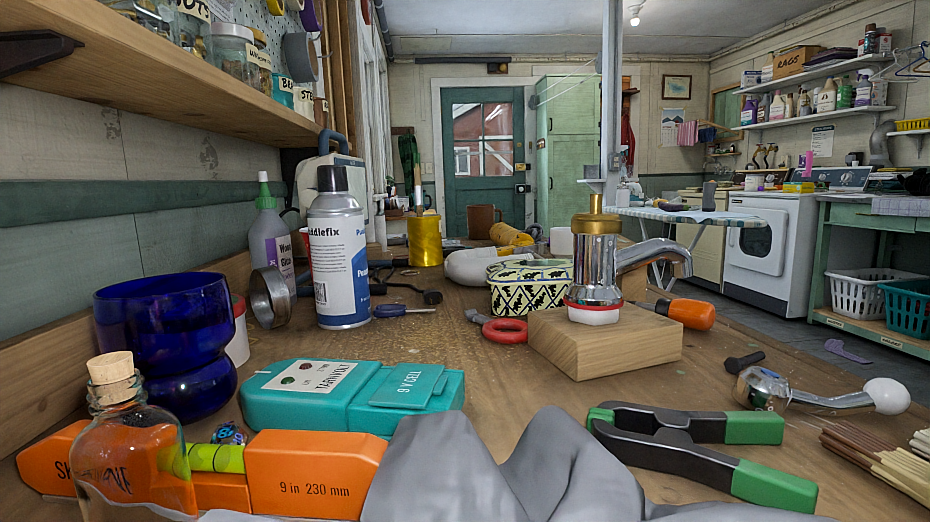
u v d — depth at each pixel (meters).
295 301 0.604
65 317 0.330
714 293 3.725
